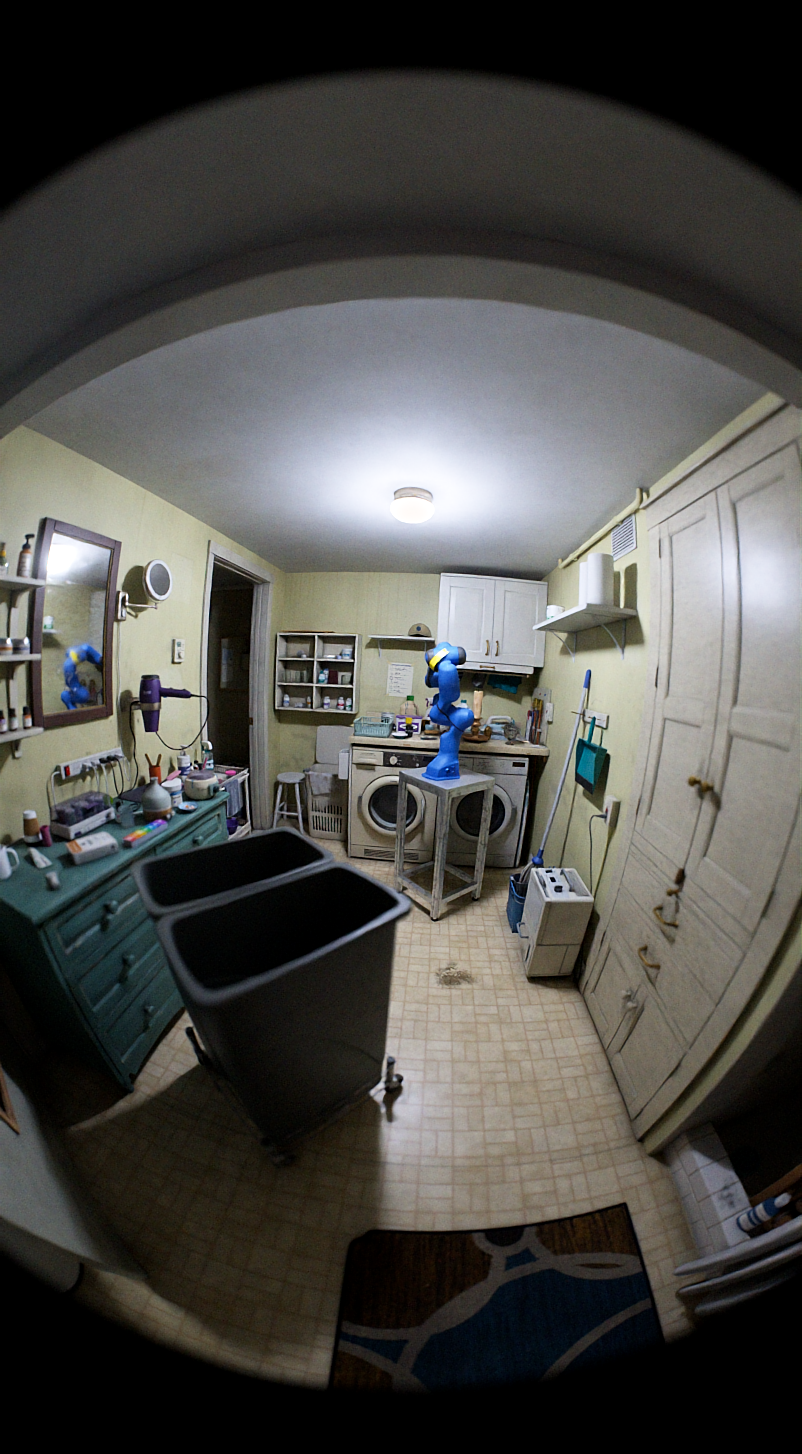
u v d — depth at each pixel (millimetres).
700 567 891
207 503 1516
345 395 828
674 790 1038
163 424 828
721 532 759
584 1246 301
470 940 1850
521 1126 789
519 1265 284
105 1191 290
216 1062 780
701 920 786
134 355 416
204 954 680
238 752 3669
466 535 2014
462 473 1295
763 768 659
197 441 975
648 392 629
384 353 652
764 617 650
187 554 1685
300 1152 668
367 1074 828
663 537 1066
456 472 1292
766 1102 527
